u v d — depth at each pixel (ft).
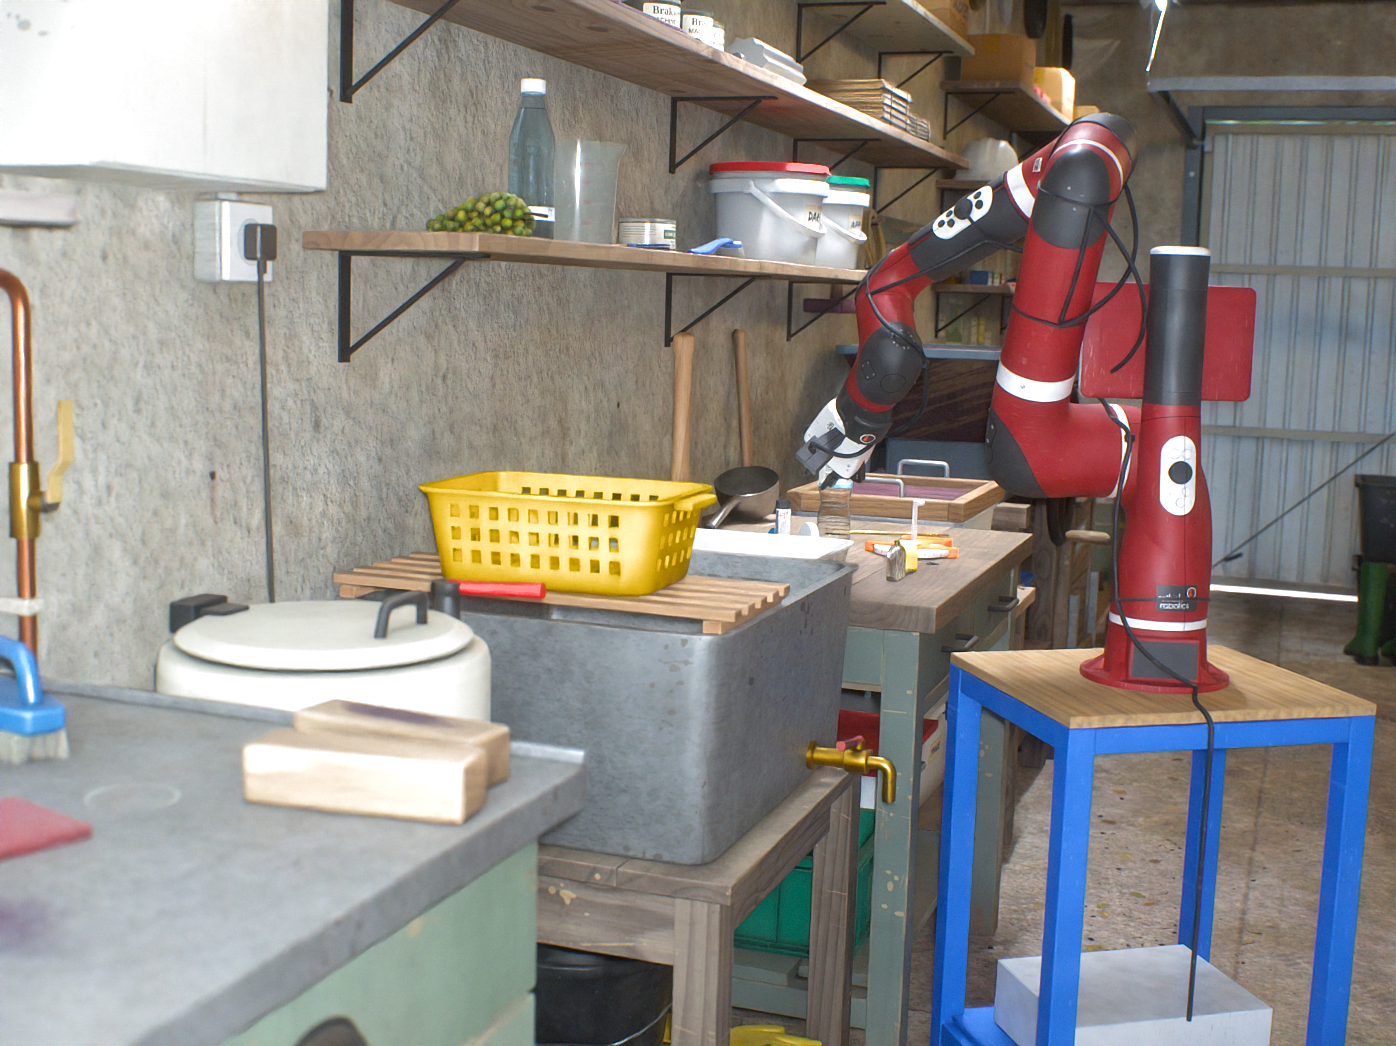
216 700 4.808
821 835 7.879
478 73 7.823
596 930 6.431
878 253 14.323
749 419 11.504
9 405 5.137
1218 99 24.074
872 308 8.125
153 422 5.798
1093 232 7.172
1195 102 24.188
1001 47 16.834
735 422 11.683
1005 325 21.200
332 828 3.822
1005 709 7.722
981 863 10.839
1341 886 7.533
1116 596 7.747
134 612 5.774
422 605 5.440
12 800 3.831
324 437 6.825
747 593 6.630
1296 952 10.698
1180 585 7.621
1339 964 7.589
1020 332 7.478
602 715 6.347
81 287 5.403
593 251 7.279
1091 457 7.762
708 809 6.310
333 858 3.620
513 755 4.473
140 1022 2.771
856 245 11.528
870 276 8.290
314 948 3.217
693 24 9.050
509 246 6.525
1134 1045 7.656
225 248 5.881
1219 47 23.988
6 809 3.764
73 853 3.588
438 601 5.877
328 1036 3.477
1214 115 24.094
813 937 8.116
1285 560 24.676
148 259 5.708
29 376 5.036
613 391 9.613
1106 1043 7.618
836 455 8.329
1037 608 14.767
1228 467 24.812
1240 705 7.361
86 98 4.535
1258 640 21.056
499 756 4.181
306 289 6.624
